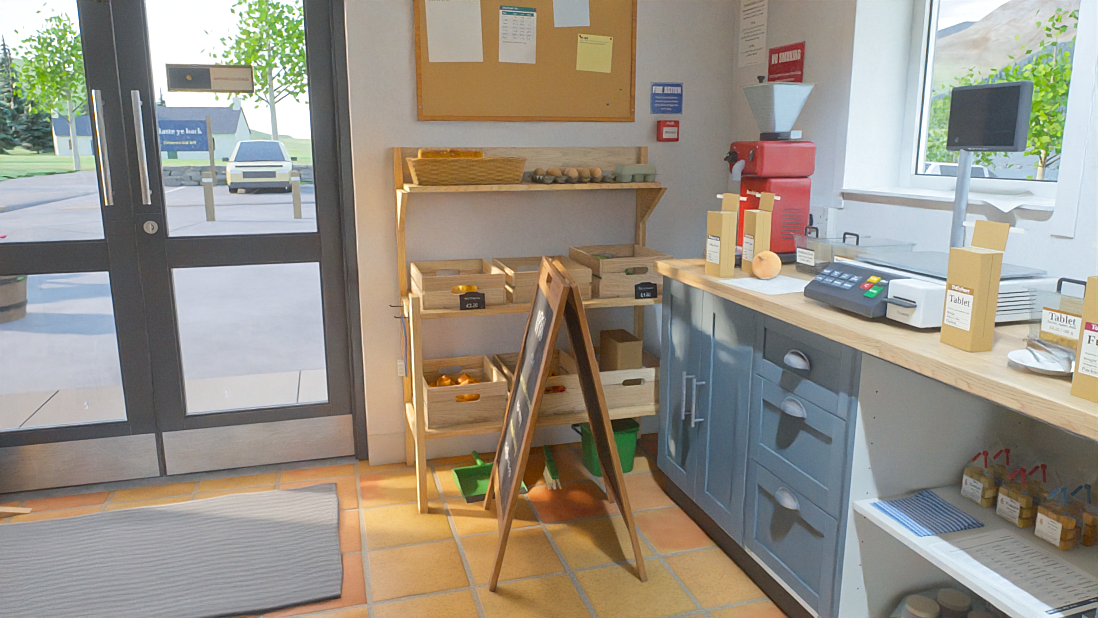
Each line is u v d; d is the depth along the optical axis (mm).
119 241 2773
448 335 3110
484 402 2768
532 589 2250
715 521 2445
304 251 2969
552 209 3130
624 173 2935
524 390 2409
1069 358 1287
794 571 2041
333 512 2702
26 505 2769
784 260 2563
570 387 2855
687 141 3242
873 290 1766
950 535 1633
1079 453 1789
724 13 3174
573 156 3088
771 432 2111
